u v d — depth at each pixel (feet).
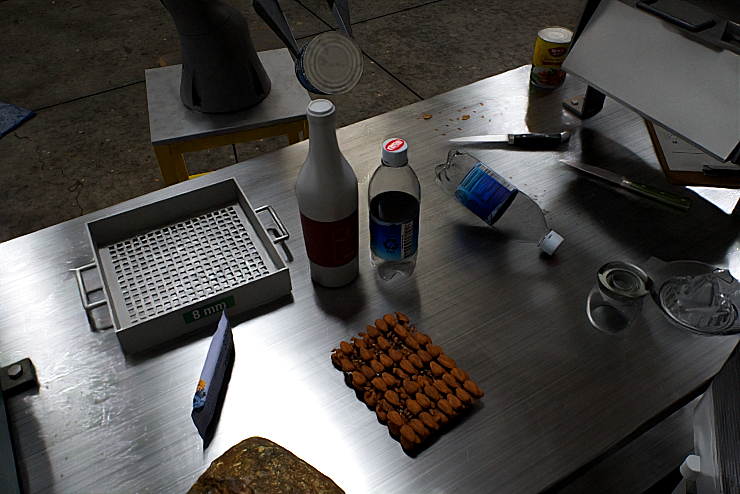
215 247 3.087
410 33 10.449
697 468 1.868
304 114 5.068
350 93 9.053
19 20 11.104
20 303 2.887
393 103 8.831
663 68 3.090
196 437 2.375
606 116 3.956
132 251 3.128
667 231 3.167
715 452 1.775
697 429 1.965
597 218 3.248
